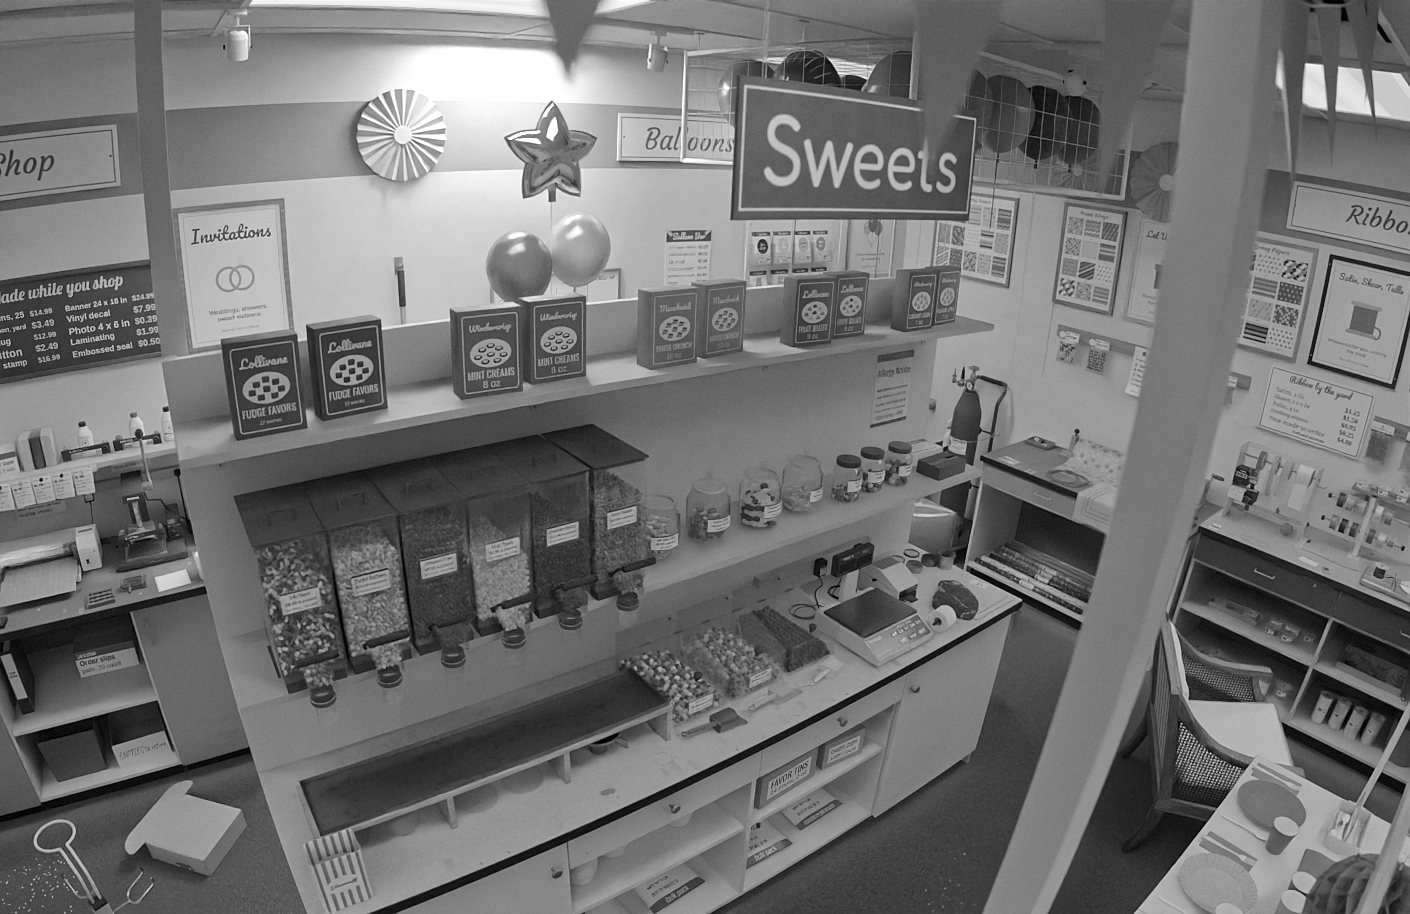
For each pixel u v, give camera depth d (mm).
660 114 3995
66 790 2618
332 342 1597
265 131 2933
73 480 2866
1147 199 3950
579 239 3222
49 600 2526
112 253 2721
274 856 2636
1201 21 512
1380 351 3120
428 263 3546
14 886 2244
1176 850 2752
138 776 2842
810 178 1497
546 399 1865
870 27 2756
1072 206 4335
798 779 2599
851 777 2964
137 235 2760
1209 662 3013
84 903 2262
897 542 3359
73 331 2701
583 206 3917
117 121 2573
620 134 3889
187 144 2765
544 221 3821
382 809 1729
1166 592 673
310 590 1595
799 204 1501
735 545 2401
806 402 2754
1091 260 4320
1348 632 3411
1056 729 750
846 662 2537
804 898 2647
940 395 5428
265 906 2419
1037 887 792
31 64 2305
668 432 2438
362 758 2057
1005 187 2776
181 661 2777
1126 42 450
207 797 2857
